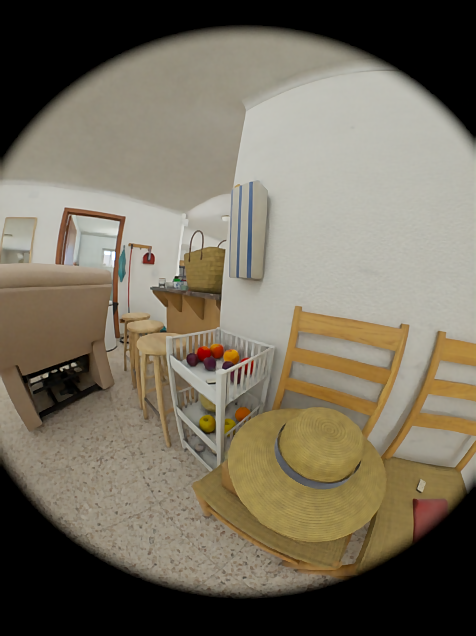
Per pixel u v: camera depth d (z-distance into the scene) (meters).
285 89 0.339
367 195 0.329
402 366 0.311
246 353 0.657
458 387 0.155
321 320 0.459
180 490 0.396
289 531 0.083
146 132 0.667
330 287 0.458
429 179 0.167
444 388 0.188
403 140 0.164
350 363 0.399
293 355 0.504
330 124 0.312
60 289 0.446
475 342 0.138
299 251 0.514
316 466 0.156
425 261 0.251
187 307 1.356
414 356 0.286
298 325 0.499
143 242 2.159
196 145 0.971
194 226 3.366
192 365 0.570
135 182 1.406
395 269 0.318
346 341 0.433
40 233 0.796
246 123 0.576
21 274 0.224
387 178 0.266
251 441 0.282
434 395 0.222
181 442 0.643
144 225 2.086
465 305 0.168
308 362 0.478
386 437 0.308
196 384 0.438
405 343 0.290
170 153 1.029
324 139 0.355
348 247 0.405
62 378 0.679
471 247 0.128
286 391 0.579
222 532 0.224
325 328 0.454
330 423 0.236
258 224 0.513
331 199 0.410
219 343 0.766
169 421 0.844
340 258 0.427
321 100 0.275
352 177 0.342
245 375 0.559
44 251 0.920
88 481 0.229
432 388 0.216
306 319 0.485
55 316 0.457
